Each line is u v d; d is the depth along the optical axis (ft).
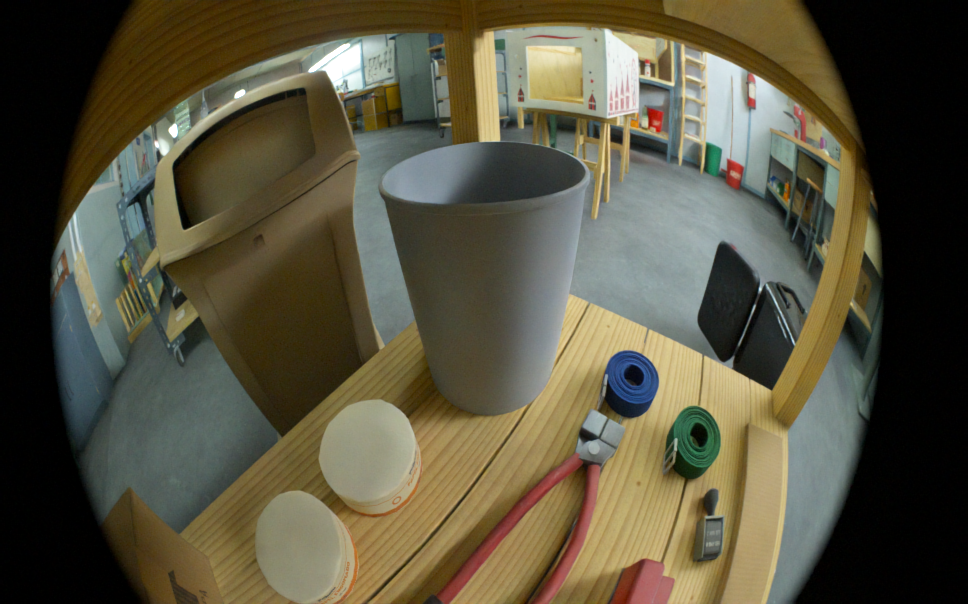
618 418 1.211
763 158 6.286
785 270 3.215
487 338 1.046
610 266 3.775
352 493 0.901
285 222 1.341
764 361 1.406
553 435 1.213
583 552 0.798
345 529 0.878
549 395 1.378
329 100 1.228
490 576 0.789
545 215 0.824
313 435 1.270
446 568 0.823
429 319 1.114
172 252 0.899
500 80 14.140
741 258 1.812
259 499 0.952
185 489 1.452
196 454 1.822
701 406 1.119
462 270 0.902
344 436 1.091
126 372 2.497
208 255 1.088
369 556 0.847
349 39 18.204
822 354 0.480
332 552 0.715
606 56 3.175
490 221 0.800
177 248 0.918
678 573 0.577
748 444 0.776
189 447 1.855
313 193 1.365
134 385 2.305
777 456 0.618
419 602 0.715
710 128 7.970
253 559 0.706
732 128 6.893
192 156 0.907
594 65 3.379
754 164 6.824
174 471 1.542
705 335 2.463
